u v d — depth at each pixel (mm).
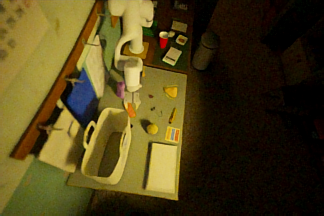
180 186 1738
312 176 1990
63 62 700
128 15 832
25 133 564
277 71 2679
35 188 696
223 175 1849
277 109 2351
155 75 1358
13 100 507
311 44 2425
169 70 1421
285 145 2118
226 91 2385
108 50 1214
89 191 1429
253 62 2711
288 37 2844
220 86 2412
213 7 2556
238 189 1808
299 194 1881
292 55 2528
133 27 845
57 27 637
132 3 825
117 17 1237
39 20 543
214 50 2188
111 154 1034
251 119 2225
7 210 589
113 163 1013
